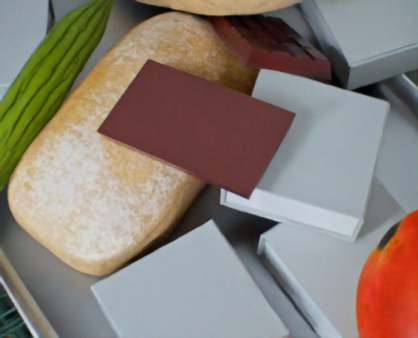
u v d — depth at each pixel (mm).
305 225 469
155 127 458
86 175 466
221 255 463
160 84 475
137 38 526
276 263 482
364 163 454
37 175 475
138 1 579
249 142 445
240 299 449
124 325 440
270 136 446
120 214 461
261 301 449
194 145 448
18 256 498
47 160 476
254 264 498
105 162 467
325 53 557
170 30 533
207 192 524
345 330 438
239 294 451
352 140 462
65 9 603
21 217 482
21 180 481
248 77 518
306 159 455
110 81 498
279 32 536
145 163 468
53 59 490
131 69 502
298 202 449
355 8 534
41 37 542
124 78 497
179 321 442
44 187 472
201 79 474
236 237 507
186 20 547
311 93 480
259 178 431
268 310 446
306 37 592
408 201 522
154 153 448
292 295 483
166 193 470
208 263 461
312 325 474
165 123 459
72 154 472
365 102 477
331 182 448
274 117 453
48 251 500
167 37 525
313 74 495
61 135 480
